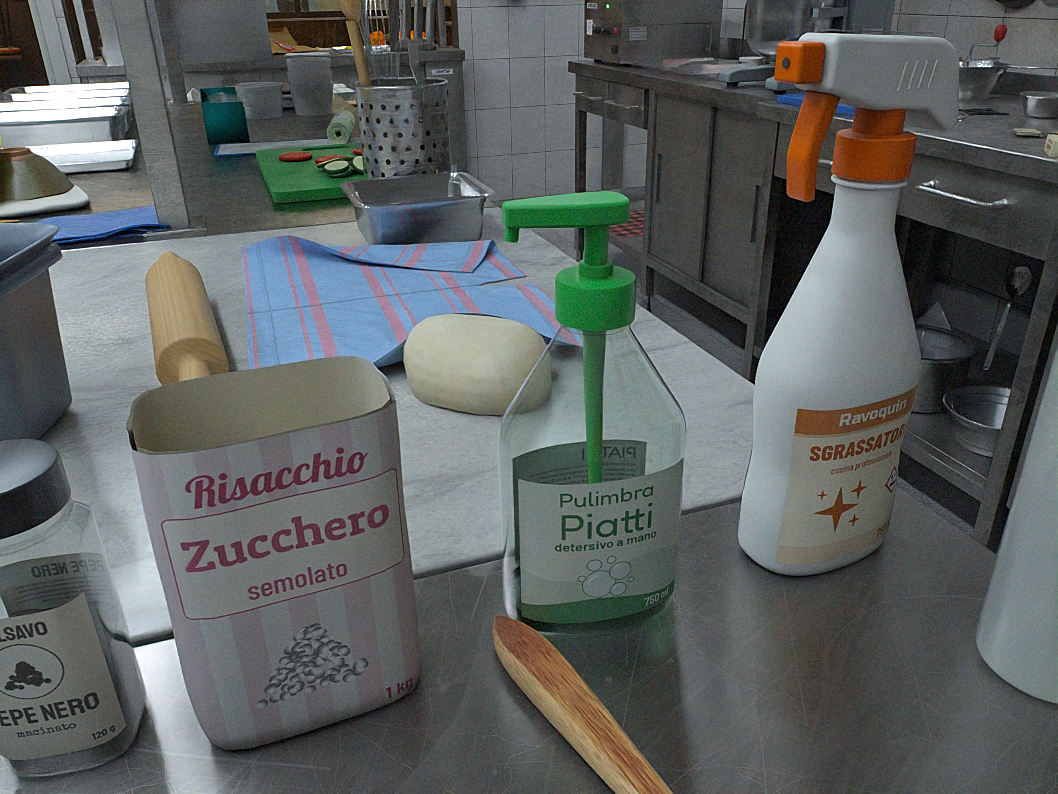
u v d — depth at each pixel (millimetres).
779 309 2701
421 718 375
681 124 2866
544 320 810
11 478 305
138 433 322
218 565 313
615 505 383
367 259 966
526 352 635
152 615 439
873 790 338
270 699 348
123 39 1031
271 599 328
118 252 1049
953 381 2086
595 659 406
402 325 800
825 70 349
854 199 388
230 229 1142
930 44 363
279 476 309
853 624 425
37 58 7863
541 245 1051
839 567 463
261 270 962
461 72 4320
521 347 636
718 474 557
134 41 1036
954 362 2056
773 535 449
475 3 4319
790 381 411
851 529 451
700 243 2881
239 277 951
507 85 4551
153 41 1045
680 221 2982
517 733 366
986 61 2309
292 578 328
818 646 412
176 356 646
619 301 353
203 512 302
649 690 388
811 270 410
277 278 936
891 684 389
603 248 354
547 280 927
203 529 305
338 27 8659
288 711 354
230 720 346
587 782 343
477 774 348
